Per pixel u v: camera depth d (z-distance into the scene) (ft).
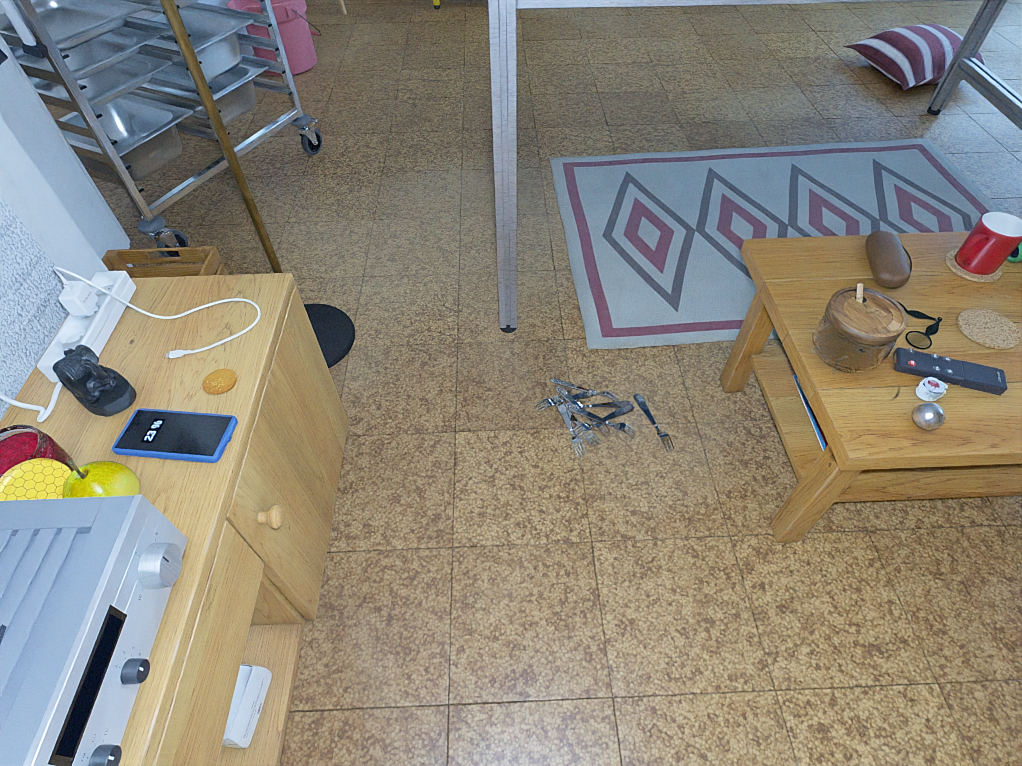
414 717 3.439
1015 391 3.182
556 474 4.466
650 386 5.003
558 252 6.176
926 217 6.439
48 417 2.760
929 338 3.424
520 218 6.573
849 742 3.324
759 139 7.597
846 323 3.083
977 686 3.497
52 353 2.844
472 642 3.699
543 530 4.175
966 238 3.757
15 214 3.048
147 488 2.508
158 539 2.115
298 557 3.347
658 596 3.866
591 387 5.004
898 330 3.043
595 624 3.758
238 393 2.835
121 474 2.353
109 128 6.299
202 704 2.250
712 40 9.648
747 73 8.840
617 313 5.550
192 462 2.588
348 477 4.476
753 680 3.537
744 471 4.457
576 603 3.845
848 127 7.759
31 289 3.134
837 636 3.688
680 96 8.395
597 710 3.447
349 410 4.885
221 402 2.801
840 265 3.873
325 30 10.177
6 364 2.958
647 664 3.602
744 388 4.971
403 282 5.912
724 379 4.910
